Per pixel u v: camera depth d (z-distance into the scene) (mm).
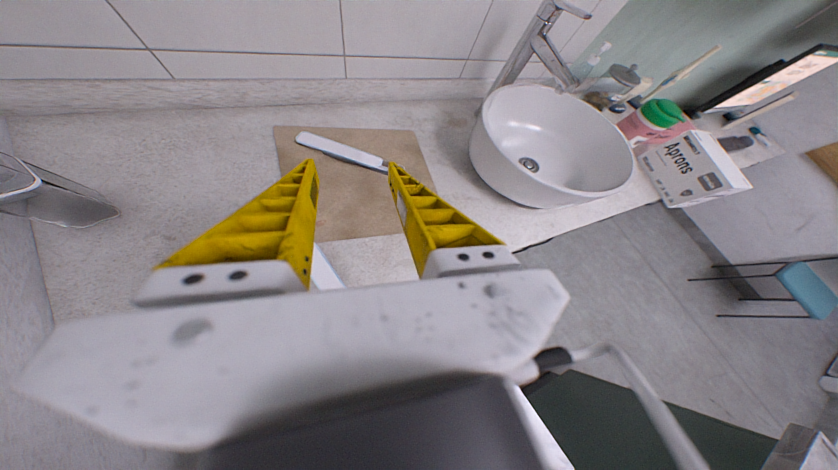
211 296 58
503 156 421
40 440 239
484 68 589
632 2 553
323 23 384
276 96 471
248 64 405
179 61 369
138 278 329
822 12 880
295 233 82
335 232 422
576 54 650
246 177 421
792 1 754
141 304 55
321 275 372
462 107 646
